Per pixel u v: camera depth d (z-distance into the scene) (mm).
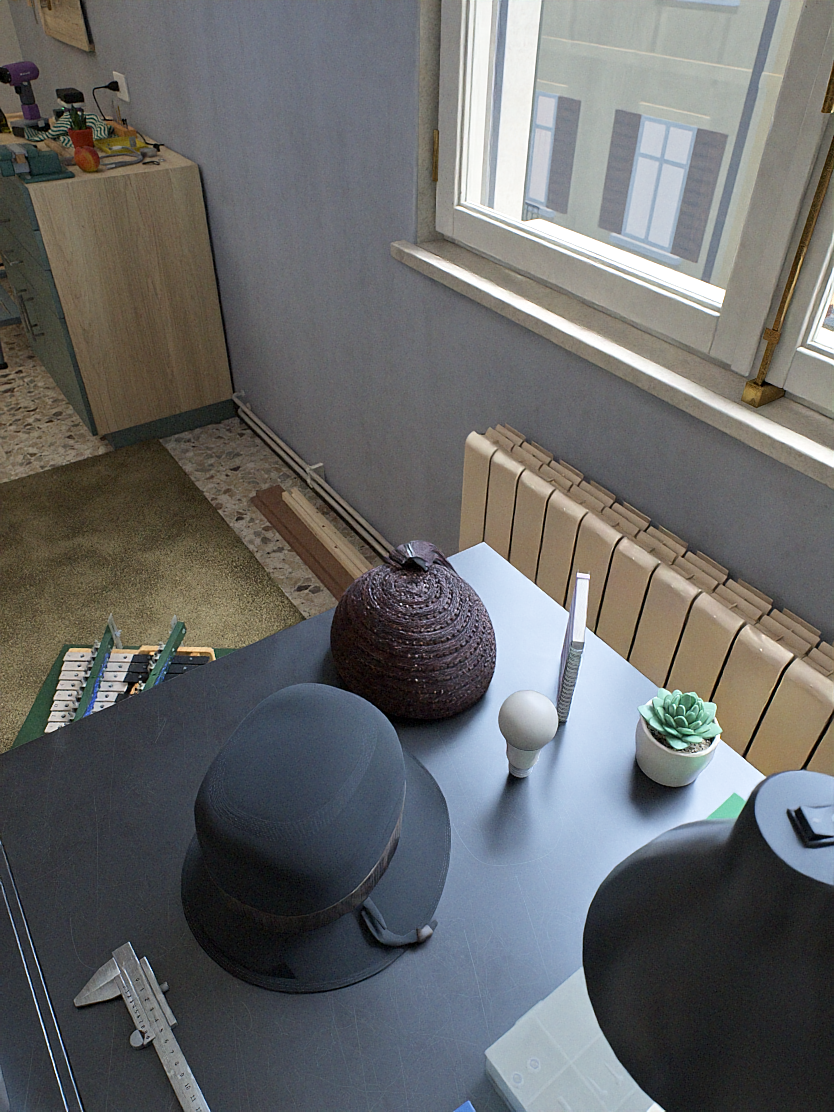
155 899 731
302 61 1737
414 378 1824
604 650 987
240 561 2285
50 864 756
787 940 323
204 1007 660
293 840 613
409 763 838
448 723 895
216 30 2020
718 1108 347
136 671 1863
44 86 3604
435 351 1711
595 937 410
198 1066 626
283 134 1925
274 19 1771
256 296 2426
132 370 2632
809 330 1031
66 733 876
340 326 2036
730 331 1117
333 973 673
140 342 2596
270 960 671
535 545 1442
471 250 1604
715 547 1248
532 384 1479
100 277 2415
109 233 2362
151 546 2336
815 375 1035
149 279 2503
